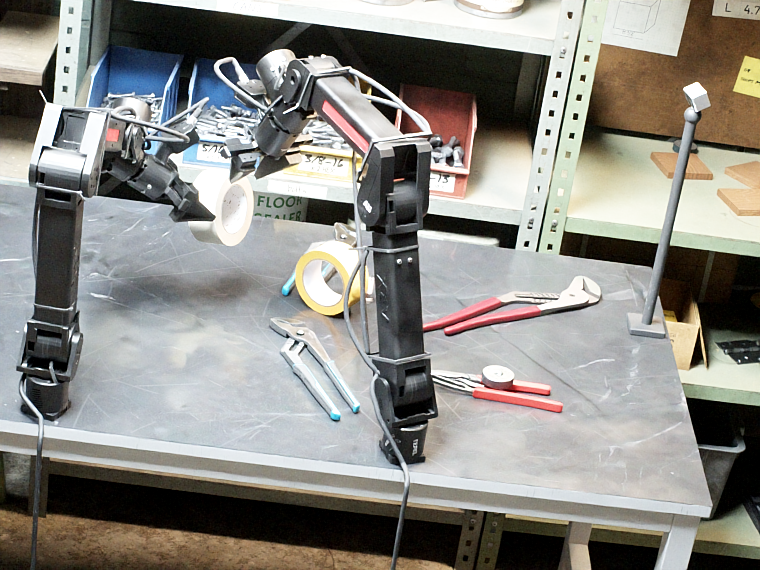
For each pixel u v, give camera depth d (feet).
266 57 9.348
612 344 10.329
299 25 12.655
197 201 9.547
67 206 8.406
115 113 8.481
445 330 10.132
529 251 11.242
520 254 11.187
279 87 9.206
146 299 10.043
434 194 11.606
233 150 9.377
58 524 12.608
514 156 12.360
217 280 10.352
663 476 9.168
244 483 12.547
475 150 12.357
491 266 10.987
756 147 12.985
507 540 13.202
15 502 12.761
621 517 9.050
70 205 8.398
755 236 11.758
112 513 12.817
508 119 12.981
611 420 9.586
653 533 12.688
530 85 12.822
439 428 9.283
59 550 12.348
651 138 13.033
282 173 11.598
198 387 9.309
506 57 12.778
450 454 9.081
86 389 9.140
